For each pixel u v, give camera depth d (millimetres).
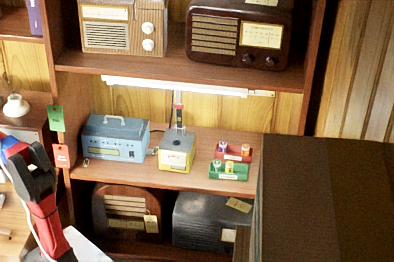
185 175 1962
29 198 1430
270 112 2130
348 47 1271
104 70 1686
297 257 417
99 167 1982
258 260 458
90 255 1769
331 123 1415
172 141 1957
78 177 1956
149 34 1704
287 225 441
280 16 1584
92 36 1721
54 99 1768
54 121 1797
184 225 2107
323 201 463
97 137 1963
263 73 1692
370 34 1039
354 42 1199
